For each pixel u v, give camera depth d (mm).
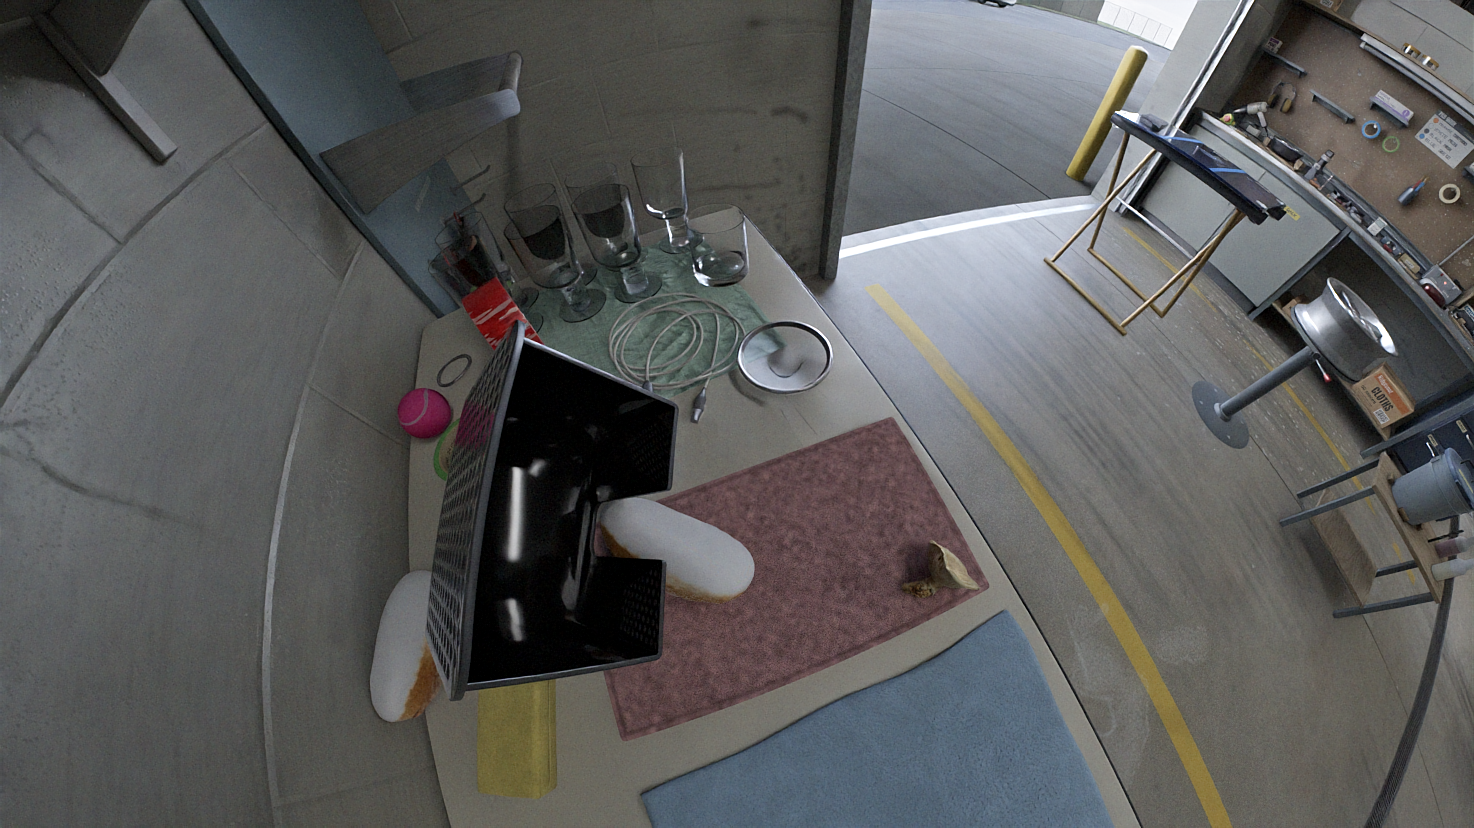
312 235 314
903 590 330
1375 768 612
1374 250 911
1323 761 702
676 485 394
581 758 282
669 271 545
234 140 190
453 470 237
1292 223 1269
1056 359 1552
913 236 1951
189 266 159
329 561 262
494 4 536
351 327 370
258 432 220
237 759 122
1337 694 798
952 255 1877
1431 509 556
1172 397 1459
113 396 100
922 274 1799
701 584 282
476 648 211
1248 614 1008
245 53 169
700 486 387
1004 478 1304
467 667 127
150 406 127
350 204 373
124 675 77
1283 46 942
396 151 368
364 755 213
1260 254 1525
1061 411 1427
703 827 256
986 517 1243
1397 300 1008
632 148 998
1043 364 1538
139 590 100
